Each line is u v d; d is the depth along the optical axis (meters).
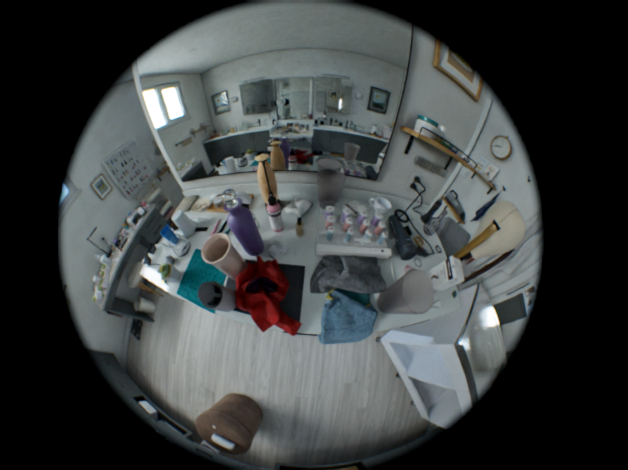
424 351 0.538
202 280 0.414
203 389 0.523
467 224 0.678
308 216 0.597
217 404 0.362
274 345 0.911
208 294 0.265
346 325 0.323
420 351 0.575
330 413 0.479
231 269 0.346
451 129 0.218
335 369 0.766
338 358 0.828
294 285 0.420
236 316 0.353
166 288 0.374
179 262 0.452
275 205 0.445
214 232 0.542
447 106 0.153
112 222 0.593
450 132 0.232
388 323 0.327
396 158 0.445
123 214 0.754
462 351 0.144
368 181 0.585
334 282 0.362
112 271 0.434
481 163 0.374
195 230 0.556
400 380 0.575
